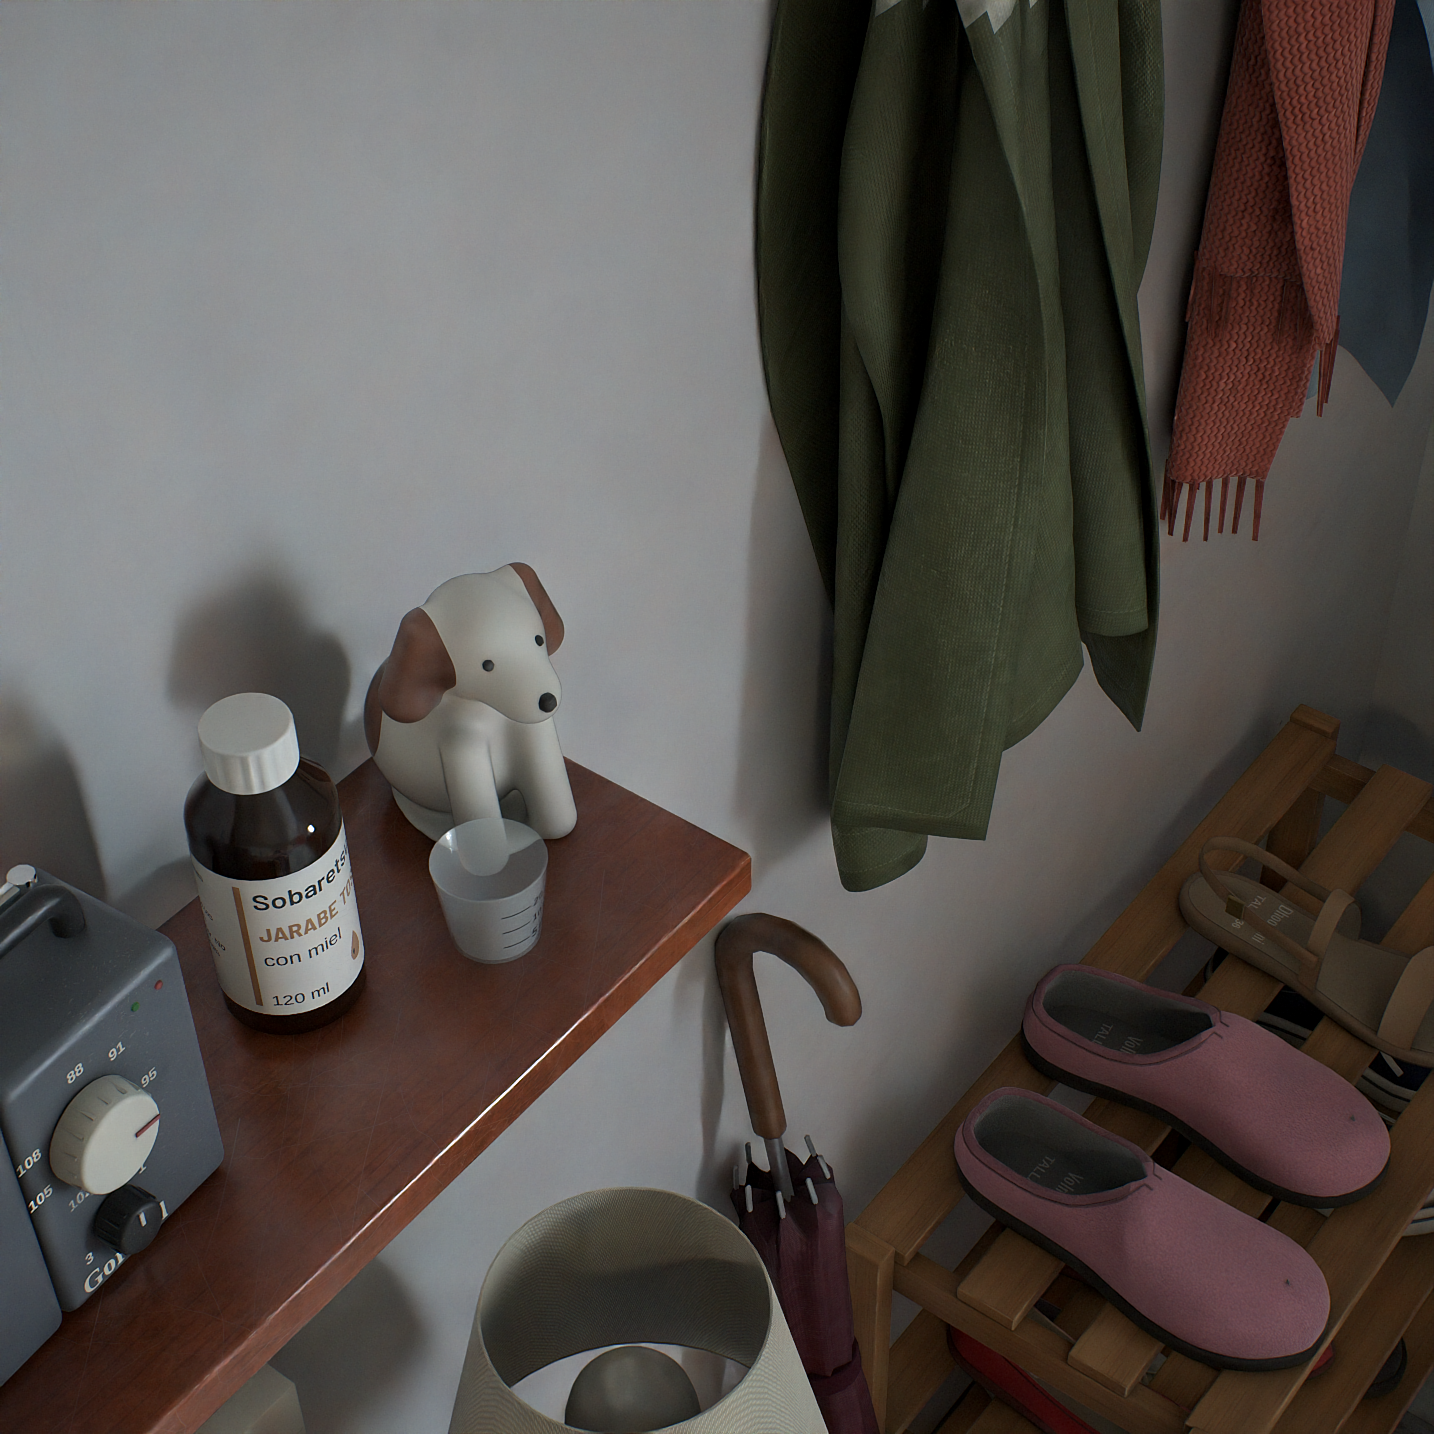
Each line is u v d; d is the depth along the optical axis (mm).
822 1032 1488
